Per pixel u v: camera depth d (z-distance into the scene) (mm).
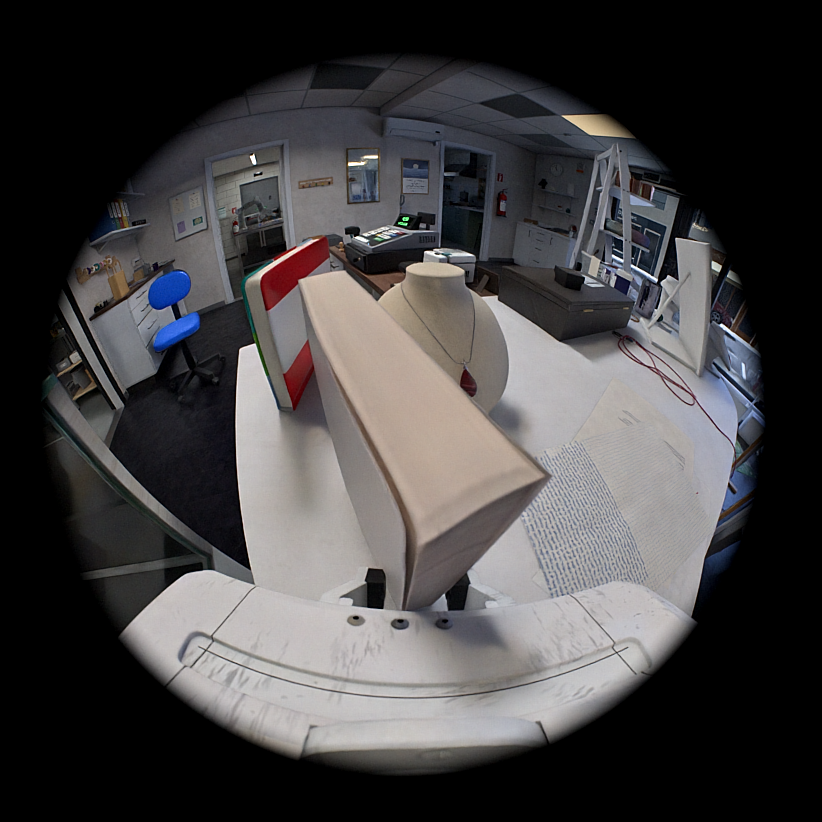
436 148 2548
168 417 1539
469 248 4969
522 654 55
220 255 2515
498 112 1523
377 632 70
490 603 95
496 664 53
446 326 256
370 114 1922
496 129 2123
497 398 265
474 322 265
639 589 66
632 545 186
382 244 1160
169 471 1226
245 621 62
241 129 1483
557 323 445
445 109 1677
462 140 2515
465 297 266
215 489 1187
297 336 300
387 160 2522
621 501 225
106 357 1370
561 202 3087
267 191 4736
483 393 259
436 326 255
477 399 257
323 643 61
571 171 2539
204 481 1213
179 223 1920
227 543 995
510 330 474
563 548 200
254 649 51
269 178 4482
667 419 316
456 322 258
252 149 1741
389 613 82
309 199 2569
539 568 192
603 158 833
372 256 1175
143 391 1762
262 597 78
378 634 69
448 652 61
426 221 1196
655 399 352
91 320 1108
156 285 1297
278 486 249
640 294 650
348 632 69
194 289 2611
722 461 241
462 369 252
